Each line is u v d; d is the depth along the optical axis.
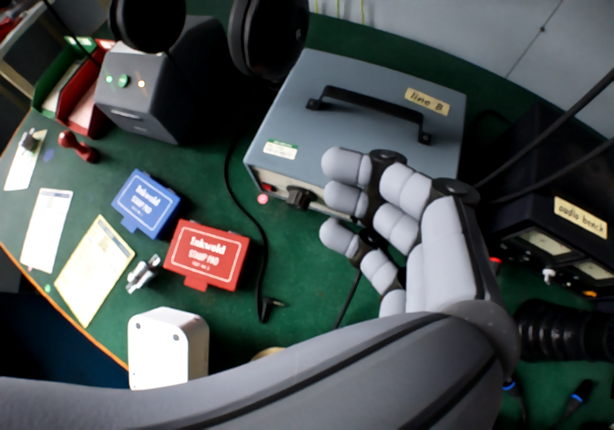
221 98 0.425
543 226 0.215
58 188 0.388
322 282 0.335
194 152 0.395
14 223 0.372
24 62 0.873
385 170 0.073
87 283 0.338
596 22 0.265
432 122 0.282
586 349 0.192
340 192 0.089
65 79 0.468
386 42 0.457
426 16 0.440
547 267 0.283
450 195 0.057
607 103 0.370
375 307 0.324
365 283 0.333
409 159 0.269
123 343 0.313
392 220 0.081
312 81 0.303
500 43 0.413
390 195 0.072
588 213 0.215
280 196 0.353
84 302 0.329
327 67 0.309
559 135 0.243
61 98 0.405
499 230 0.266
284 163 0.271
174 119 0.348
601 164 0.232
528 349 0.273
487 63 0.468
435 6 0.412
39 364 0.900
